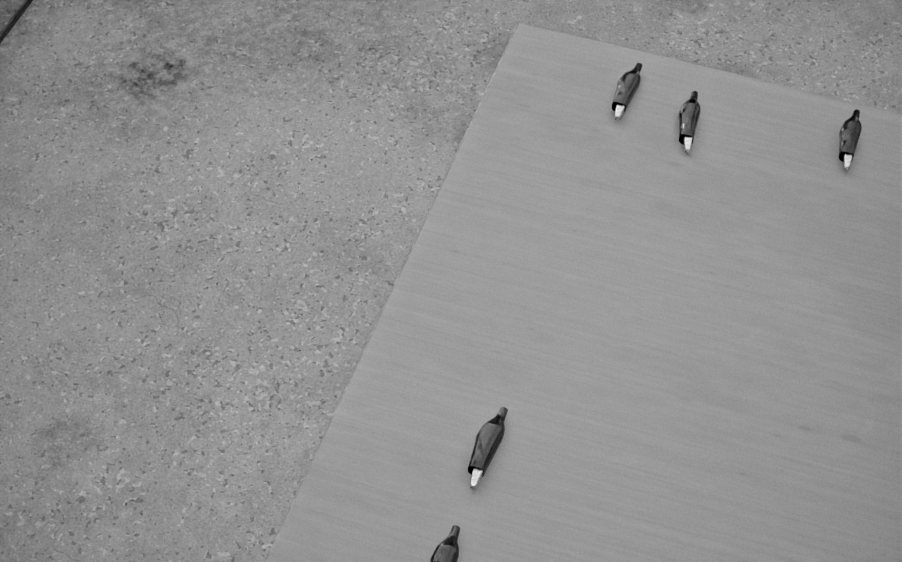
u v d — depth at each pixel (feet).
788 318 2.482
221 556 5.291
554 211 2.612
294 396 5.705
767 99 2.786
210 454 5.544
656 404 2.376
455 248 2.559
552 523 2.246
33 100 6.623
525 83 2.798
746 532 2.240
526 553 2.215
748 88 2.802
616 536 2.234
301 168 6.398
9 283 6.004
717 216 2.612
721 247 2.570
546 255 2.553
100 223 6.199
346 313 5.943
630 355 2.432
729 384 2.401
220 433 5.599
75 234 6.162
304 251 6.127
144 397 5.688
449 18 6.972
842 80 6.781
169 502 5.418
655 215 2.610
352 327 5.903
